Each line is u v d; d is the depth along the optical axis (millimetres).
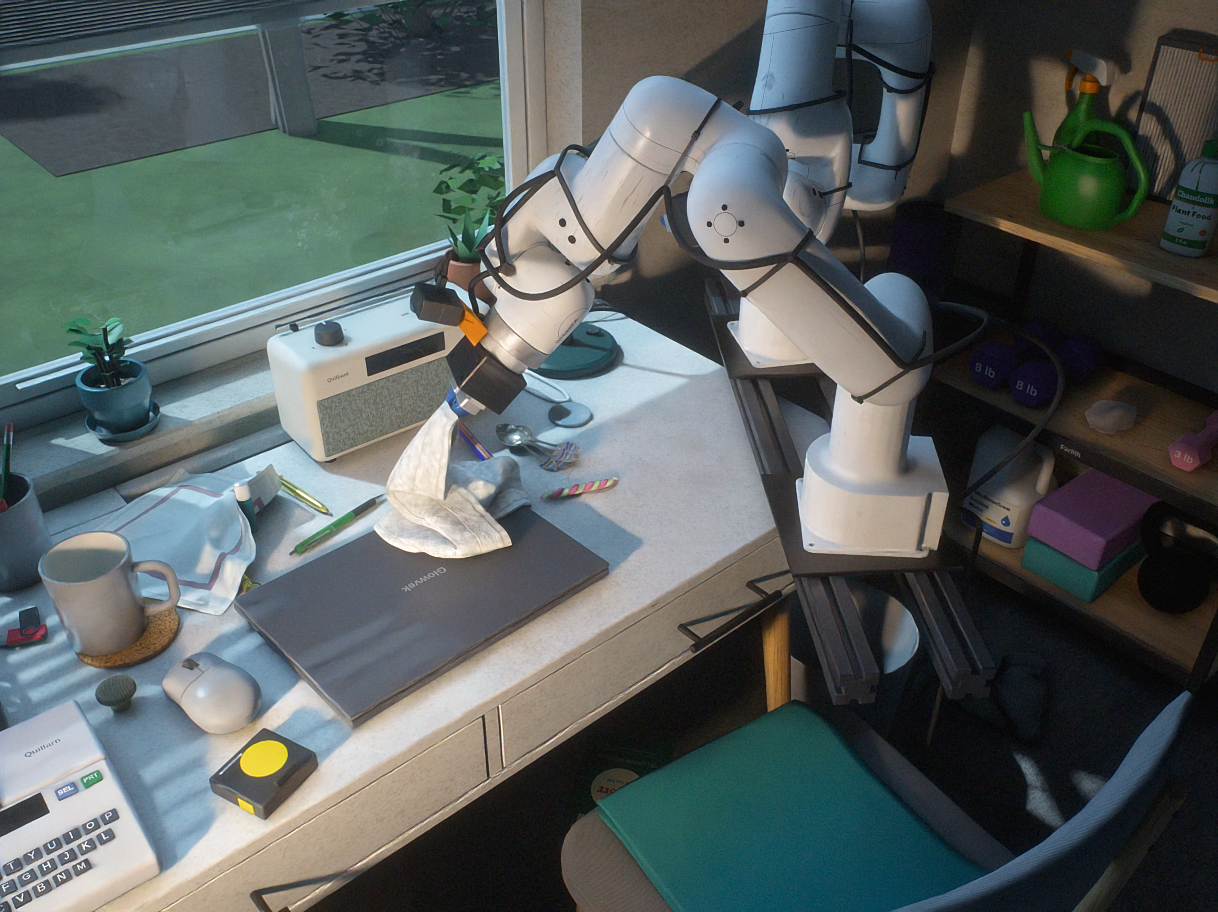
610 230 1043
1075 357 2121
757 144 969
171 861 896
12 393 1323
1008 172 2233
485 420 1453
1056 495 2138
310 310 1545
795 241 915
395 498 1217
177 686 1017
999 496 2203
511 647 1103
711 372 1562
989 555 2225
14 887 834
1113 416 1974
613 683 1183
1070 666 2122
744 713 2016
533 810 1836
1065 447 1962
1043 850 840
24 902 827
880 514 1127
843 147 1196
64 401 1365
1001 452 2165
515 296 1037
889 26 1208
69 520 1269
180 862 895
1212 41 1862
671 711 2019
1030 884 821
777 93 1150
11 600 1155
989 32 2155
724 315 1607
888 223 2274
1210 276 1698
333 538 1245
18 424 1339
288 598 1132
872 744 1367
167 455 1383
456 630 1094
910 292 1031
